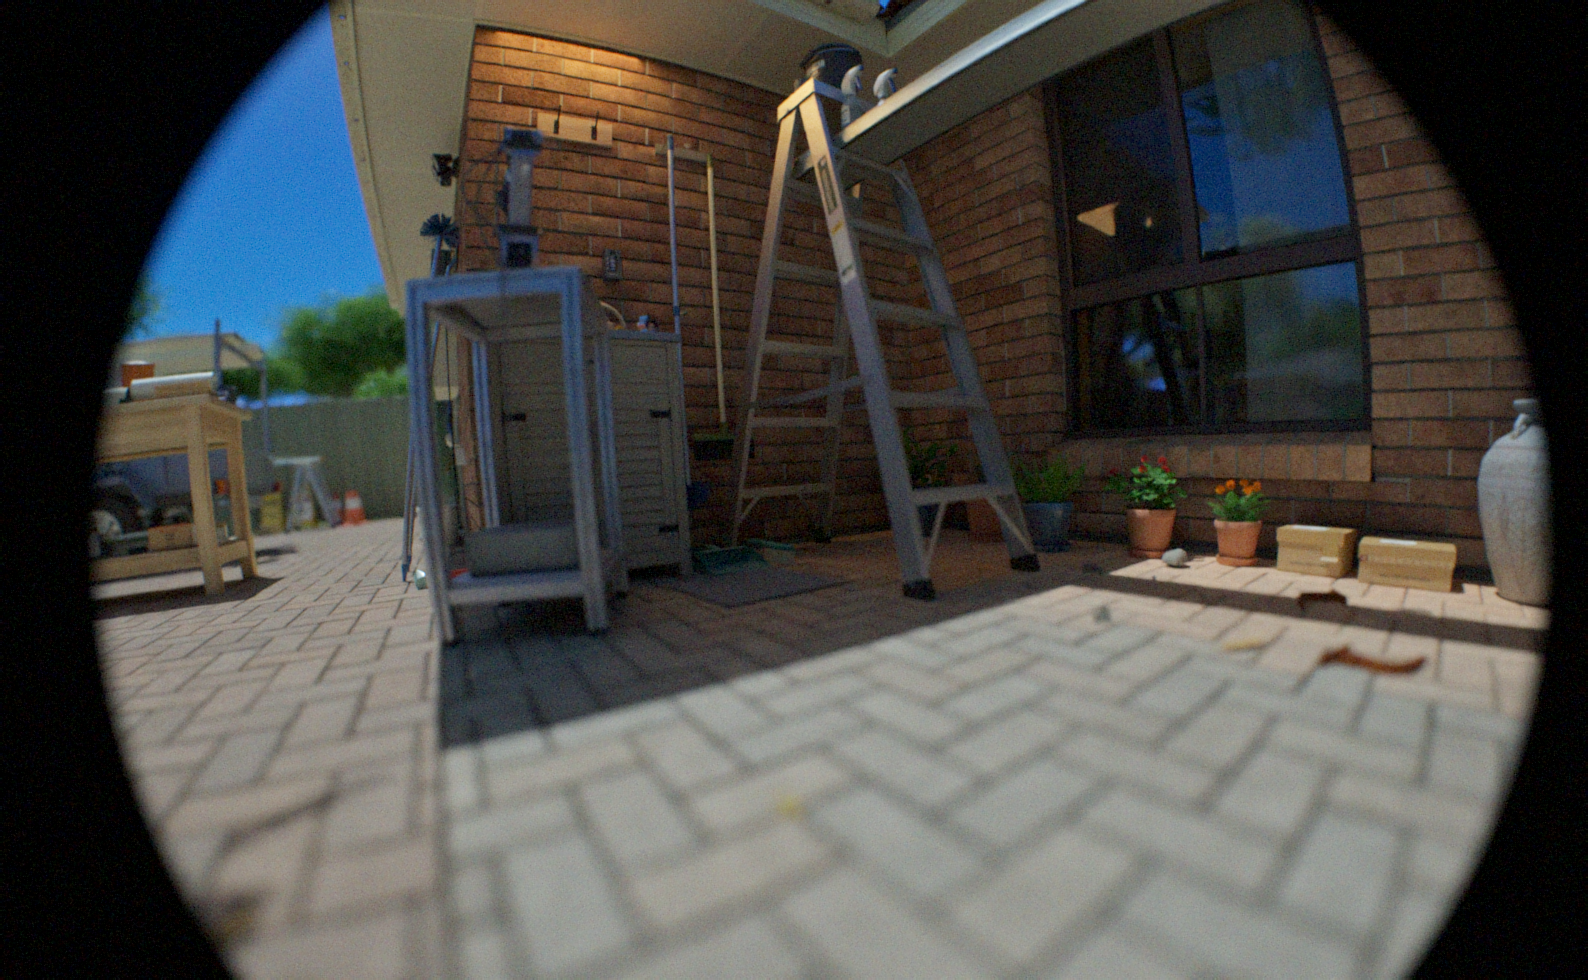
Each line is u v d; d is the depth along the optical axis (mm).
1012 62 1237
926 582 1466
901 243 1854
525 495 1685
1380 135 1199
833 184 1644
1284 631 1028
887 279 2917
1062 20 1058
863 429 2912
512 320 1461
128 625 1391
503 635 1310
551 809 594
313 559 3059
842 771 667
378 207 2917
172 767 586
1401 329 1298
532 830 552
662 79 2136
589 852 518
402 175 2663
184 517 3776
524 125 1861
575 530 1321
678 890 467
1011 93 1376
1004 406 2592
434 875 466
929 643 1133
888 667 1008
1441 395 1234
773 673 1009
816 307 2681
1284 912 364
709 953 395
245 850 452
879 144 1672
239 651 1160
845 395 2824
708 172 2254
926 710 823
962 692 890
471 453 1997
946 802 590
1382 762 527
